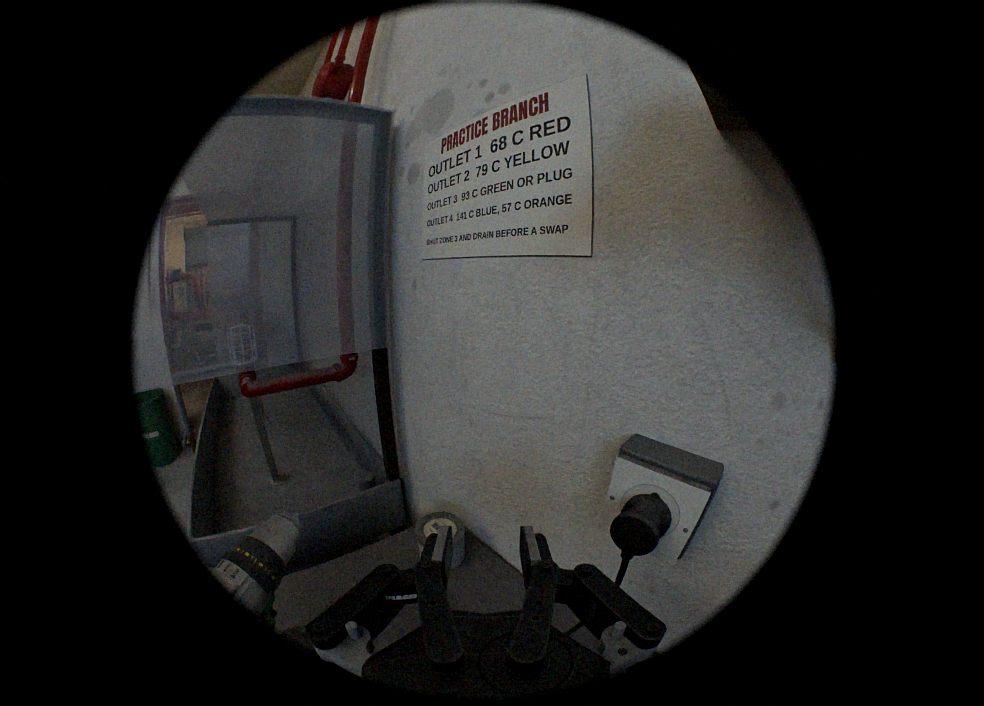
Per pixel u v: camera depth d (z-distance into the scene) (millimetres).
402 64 458
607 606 89
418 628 83
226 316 4143
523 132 291
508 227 335
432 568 121
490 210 351
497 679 58
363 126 621
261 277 2129
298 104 343
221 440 891
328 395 1079
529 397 355
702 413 210
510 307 356
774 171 129
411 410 596
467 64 330
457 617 90
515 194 318
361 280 703
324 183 919
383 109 533
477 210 368
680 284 212
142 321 1409
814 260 122
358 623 83
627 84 193
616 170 230
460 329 434
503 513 428
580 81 224
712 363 201
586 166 249
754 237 158
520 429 374
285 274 1950
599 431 290
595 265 267
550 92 252
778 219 139
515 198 320
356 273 725
